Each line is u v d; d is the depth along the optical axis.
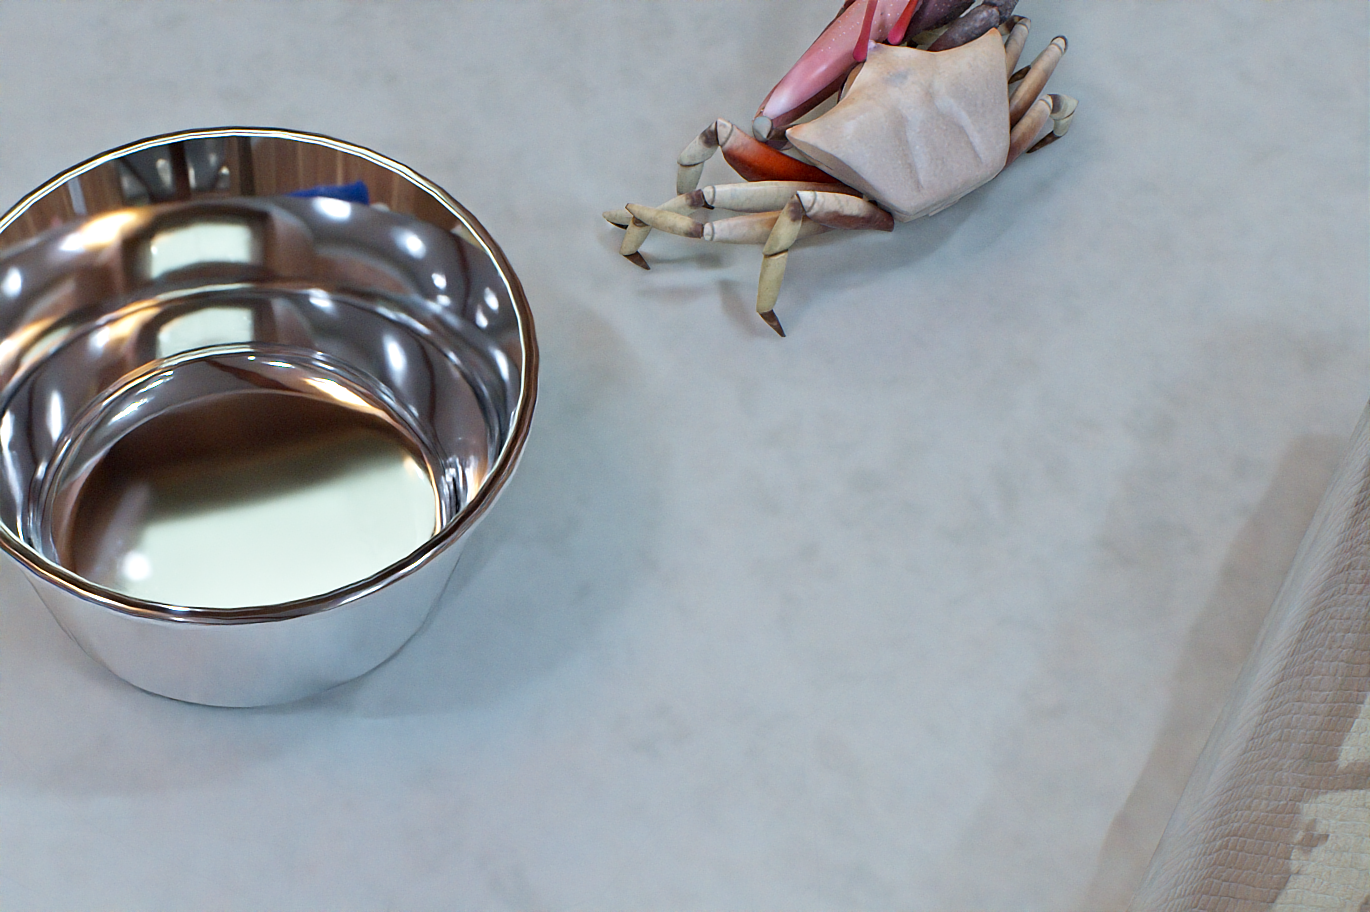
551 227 0.407
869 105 0.386
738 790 0.364
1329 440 0.388
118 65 0.423
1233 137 0.413
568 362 0.396
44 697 0.372
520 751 0.367
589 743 0.368
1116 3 0.426
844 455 0.388
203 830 0.362
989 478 0.386
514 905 0.357
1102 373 0.394
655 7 0.427
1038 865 0.358
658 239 0.406
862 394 0.393
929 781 0.364
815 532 0.382
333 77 0.421
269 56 0.423
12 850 0.361
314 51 0.423
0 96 0.420
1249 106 0.416
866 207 0.388
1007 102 0.392
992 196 0.409
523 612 0.377
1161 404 0.391
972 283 0.402
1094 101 0.417
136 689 0.372
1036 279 0.402
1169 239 0.405
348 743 0.368
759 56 0.422
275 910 0.357
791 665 0.373
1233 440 0.388
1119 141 0.413
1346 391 0.392
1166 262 0.403
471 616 0.377
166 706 0.371
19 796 0.365
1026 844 0.360
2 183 0.412
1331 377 0.393
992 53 0.392
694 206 0.392
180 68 0.422
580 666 0.373
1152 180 0.410
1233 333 0.397
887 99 0.387
